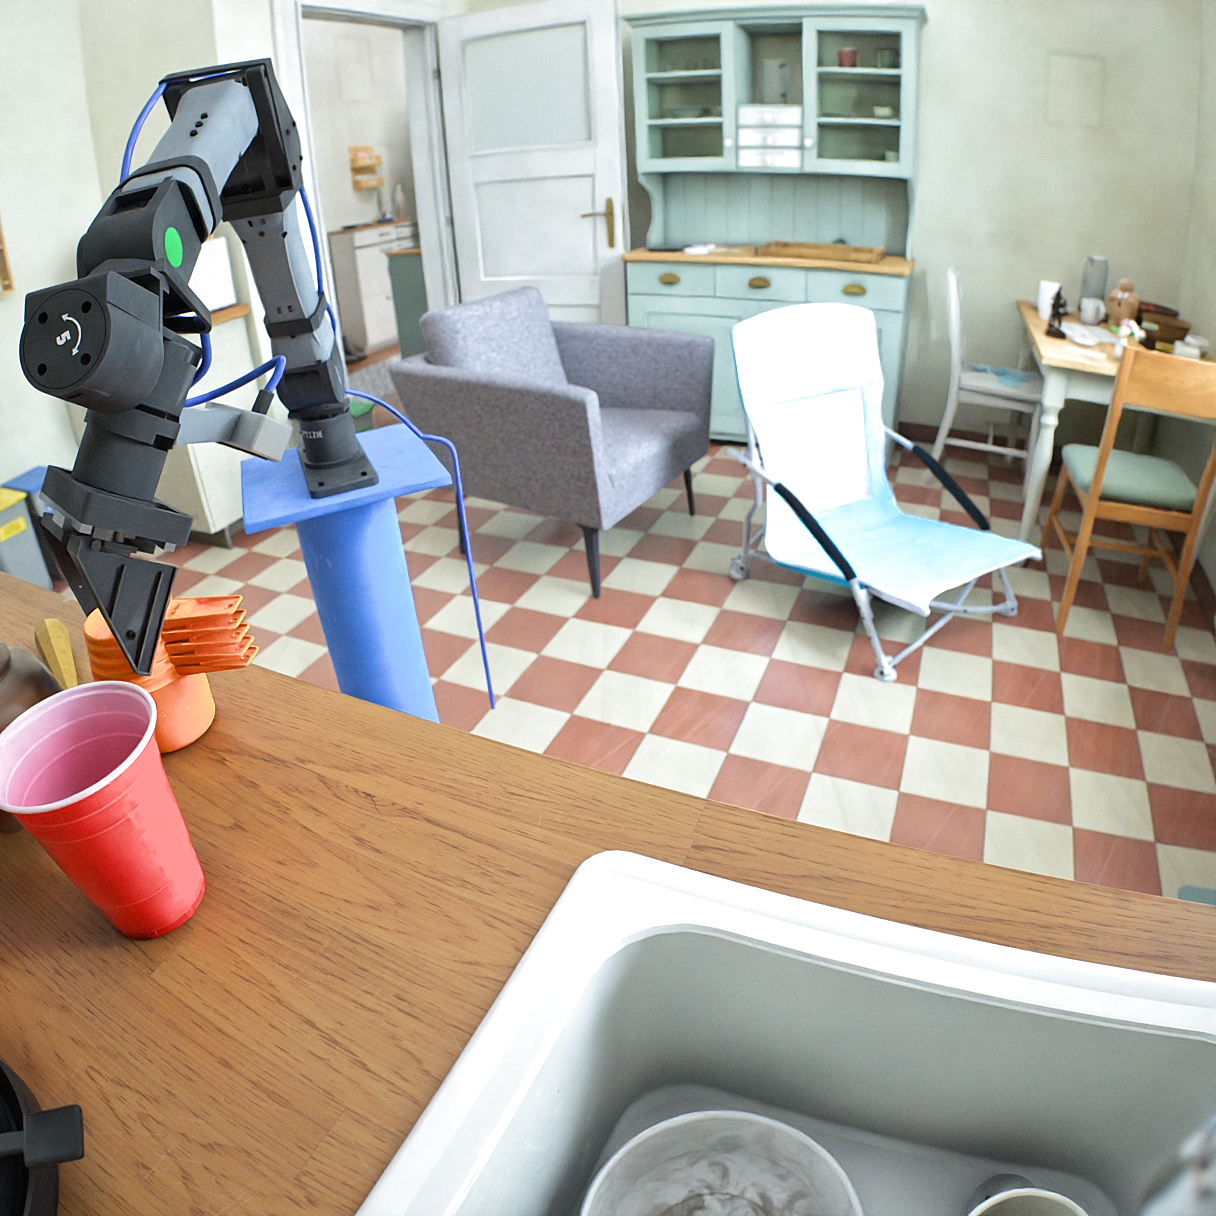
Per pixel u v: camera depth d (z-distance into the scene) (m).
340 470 0.822
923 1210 0.342
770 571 2.488
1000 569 2.201
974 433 3.380
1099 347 2.178
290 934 0.360
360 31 4.961
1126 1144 0.309
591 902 0.375
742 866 0.394
